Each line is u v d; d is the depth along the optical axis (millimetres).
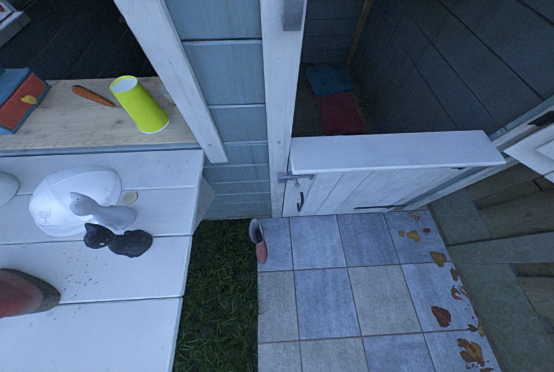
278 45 246
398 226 1085
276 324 872
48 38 862
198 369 773
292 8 193
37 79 531
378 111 1306
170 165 439
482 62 666
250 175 616
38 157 449
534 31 535
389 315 888
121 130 488
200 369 802
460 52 740
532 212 701
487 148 488
